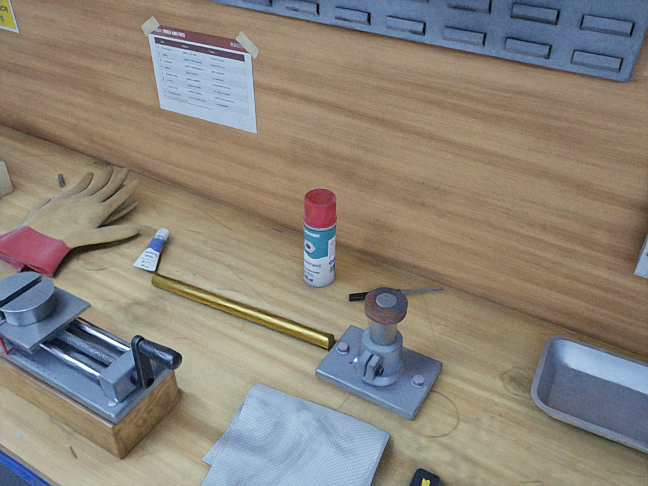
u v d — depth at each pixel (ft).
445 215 2.869
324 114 2.928
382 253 3.198
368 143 2.883
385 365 2.449
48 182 3.824
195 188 3.711
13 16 3.755
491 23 2.269
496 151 2.568
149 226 3.455
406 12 2.415
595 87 2.236
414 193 2.895
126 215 3.541
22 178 3.857
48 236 3.199
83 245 3.294
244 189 3.491
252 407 2.334
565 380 2.587
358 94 2.772
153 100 3.499
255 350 2.692
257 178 3.390
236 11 2.882
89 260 3.189
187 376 2.561
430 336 2.788
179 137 3.547
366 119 2.820
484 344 2.754
